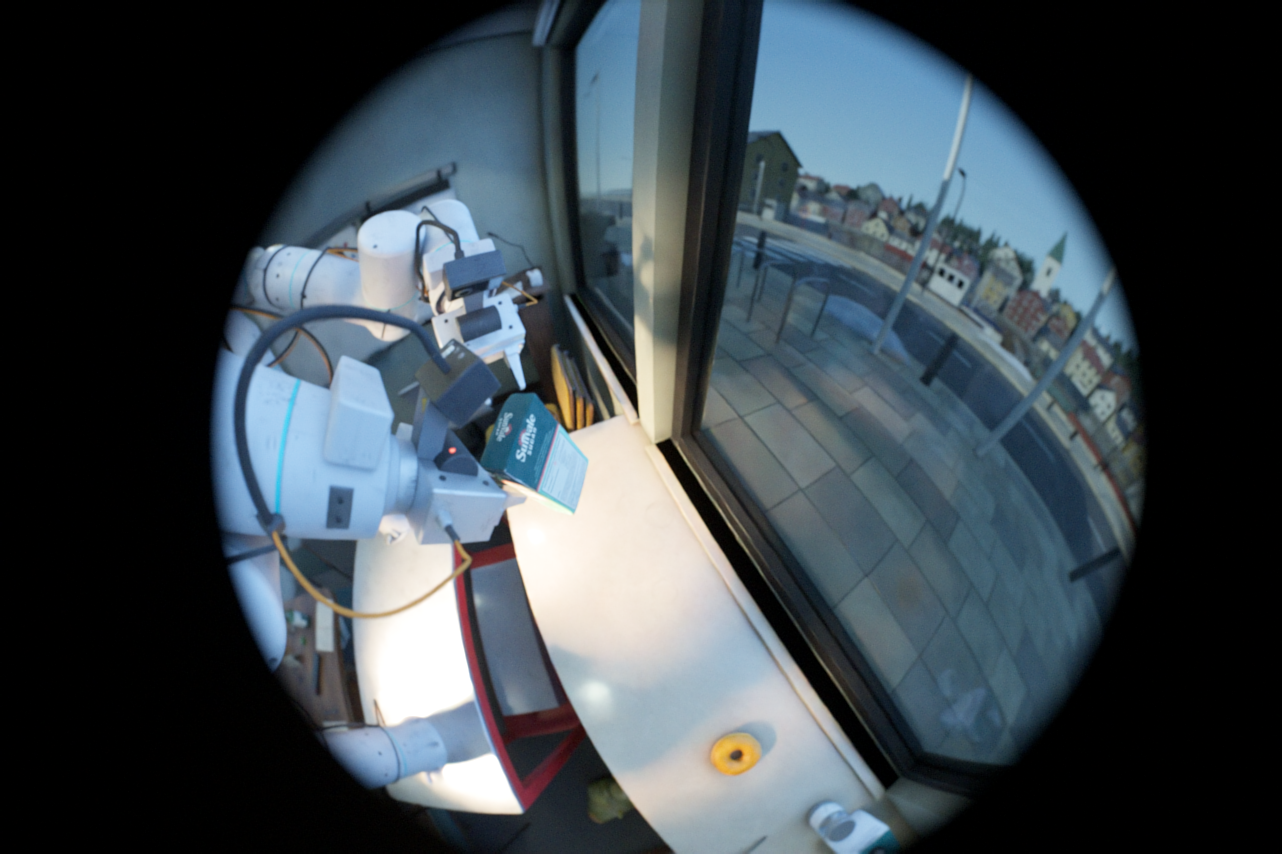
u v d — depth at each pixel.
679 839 0.165
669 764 0.301
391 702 0.225
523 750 0.653
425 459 0.153
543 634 0.459
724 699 0.402
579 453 0.377
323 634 0.289
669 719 0.371
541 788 0.256
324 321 0.705
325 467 0.066
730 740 0.322
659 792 0.253
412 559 0.481
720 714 0.380
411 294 0.254
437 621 0.405
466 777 0.176
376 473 0.099
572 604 0.513
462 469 0.175
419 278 0.235
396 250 0.170
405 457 0.133
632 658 0.452
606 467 0.745
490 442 0.236
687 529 0.650
